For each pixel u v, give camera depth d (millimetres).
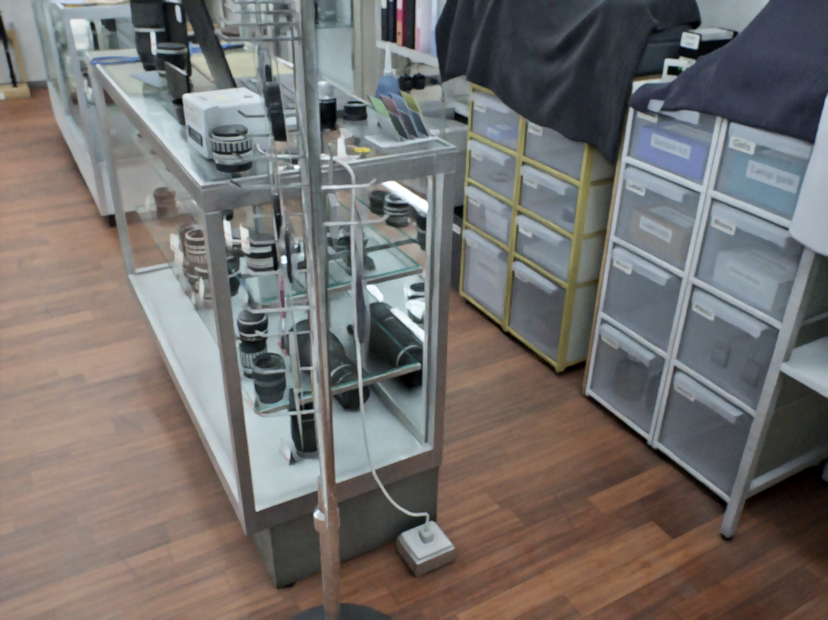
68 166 3983
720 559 1668
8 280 2800
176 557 1644
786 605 1559
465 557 1662
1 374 2253
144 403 2140
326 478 892
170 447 1972
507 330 2483
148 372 2279
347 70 3923
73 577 1588
